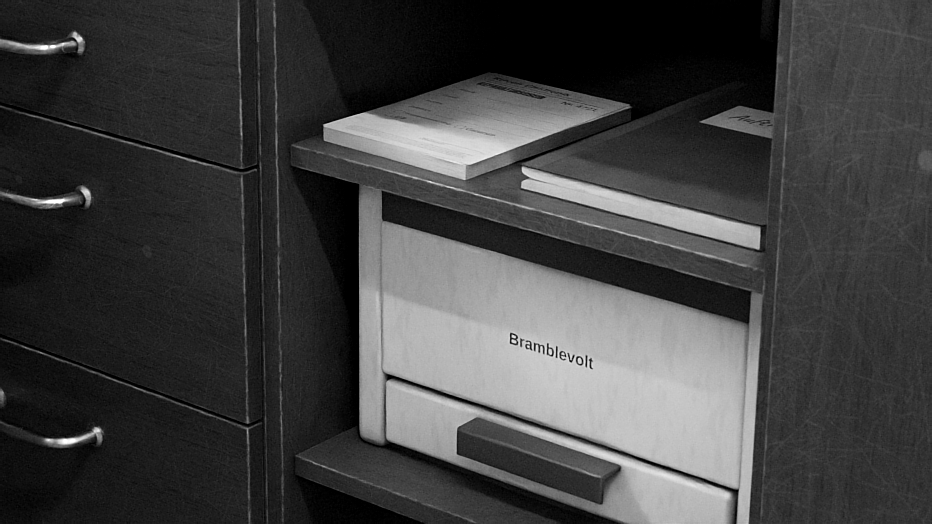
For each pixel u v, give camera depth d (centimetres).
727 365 167.9
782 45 149.7
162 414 195.8
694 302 168.5
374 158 179.2
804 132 148.2
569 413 178.7
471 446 182.3
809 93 147.2
